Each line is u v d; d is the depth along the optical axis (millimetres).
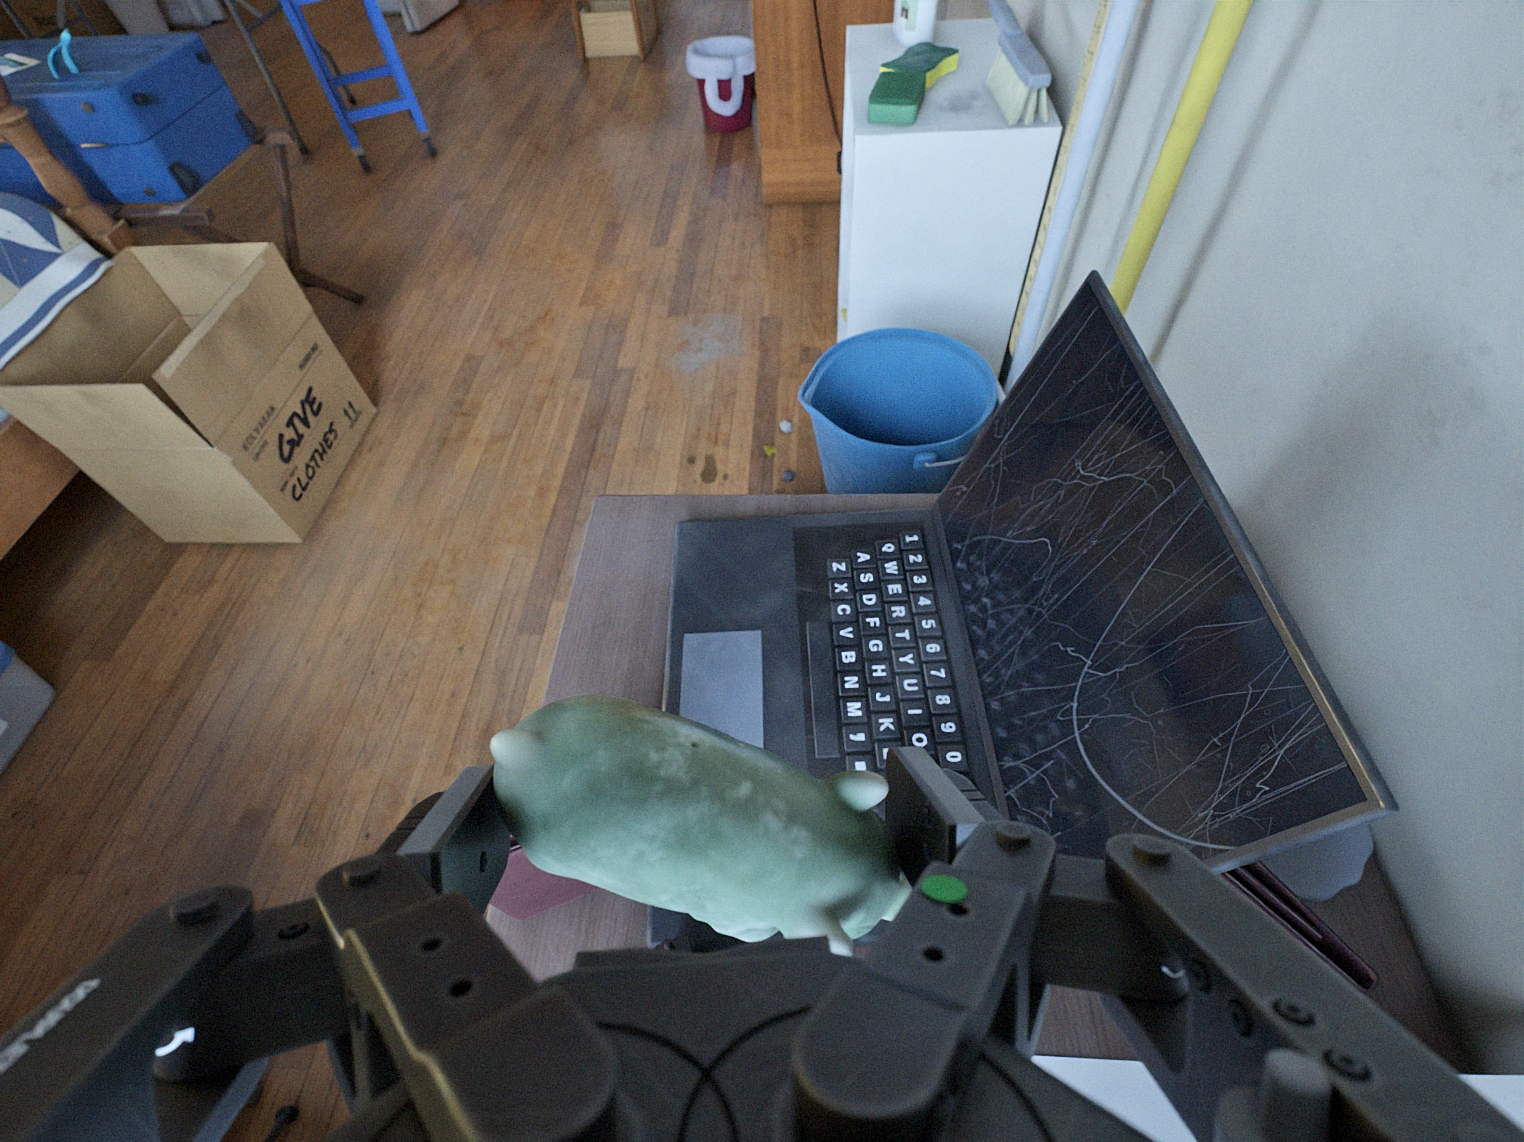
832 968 81
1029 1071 67
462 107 3171
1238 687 294
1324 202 494
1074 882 105
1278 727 274
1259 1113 69
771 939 88
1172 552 338
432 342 2092
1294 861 410
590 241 2393
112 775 1317
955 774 144
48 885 1202
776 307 2097
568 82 3278
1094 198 904
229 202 2731
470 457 1782
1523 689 354
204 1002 88
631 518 636
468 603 1508
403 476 1755
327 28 3986
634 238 2388
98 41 1650
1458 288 390
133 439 1387
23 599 1587
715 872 121
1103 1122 61
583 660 550
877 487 903
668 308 2127
